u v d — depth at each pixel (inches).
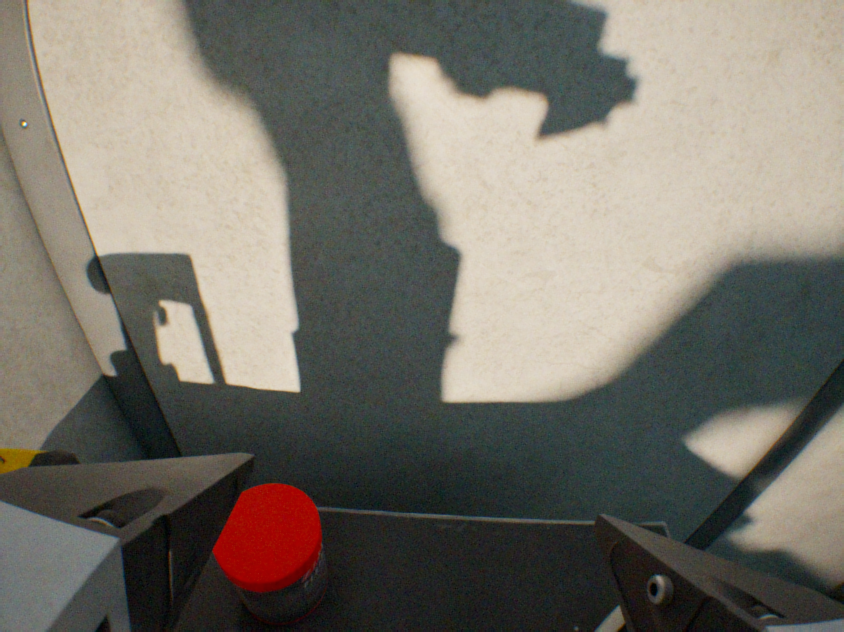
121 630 2.38
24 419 16.80
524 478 26.77
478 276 17.98
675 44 12.62
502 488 27.49
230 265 17.89
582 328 19.53
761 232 16.40
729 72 12.99
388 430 24.18
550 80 13.48
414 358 20.85
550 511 29.16
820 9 11.43
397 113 14.22
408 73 13.47
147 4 12.12
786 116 13.67
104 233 17.01
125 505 2.99
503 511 29.22
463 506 28.90
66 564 2.03
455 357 20.76
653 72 13.17
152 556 2.78
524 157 15.01
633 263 17.45
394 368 21.28
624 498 28.14
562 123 14.28
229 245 17.32
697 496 28.10
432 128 14.49
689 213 16.06
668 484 27.15
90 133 14.53
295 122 14.43
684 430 23.82
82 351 20.41
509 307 18.91
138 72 13.35
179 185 15.79
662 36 12.51
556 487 27.35
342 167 15.35
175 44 12.87
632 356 20.50
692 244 16.84
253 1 12.20
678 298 18.43
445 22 12.57
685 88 13.40
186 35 12.73
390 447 25.12
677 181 15.33
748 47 12.48
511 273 17.86
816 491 28.21
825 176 14.84
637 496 28.00
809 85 12.97
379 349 20.54
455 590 14.91
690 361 20.64
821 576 38.86
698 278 17.79
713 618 3.01
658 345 20.05
